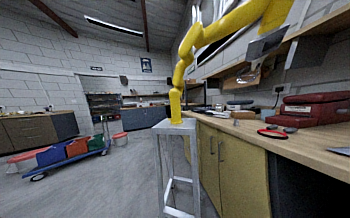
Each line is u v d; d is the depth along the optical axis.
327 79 0.652
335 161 0.290
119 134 2.315
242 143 0.476
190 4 2.005
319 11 0.683
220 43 1.244
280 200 0.414
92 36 3.012
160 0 2.063
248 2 0.407
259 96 0.922
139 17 2.403
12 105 2.787
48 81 2.868
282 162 0.398
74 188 1.272
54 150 1.606
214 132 0.675
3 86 2.725
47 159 1.583
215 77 1.290
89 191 1.188
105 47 3.118
